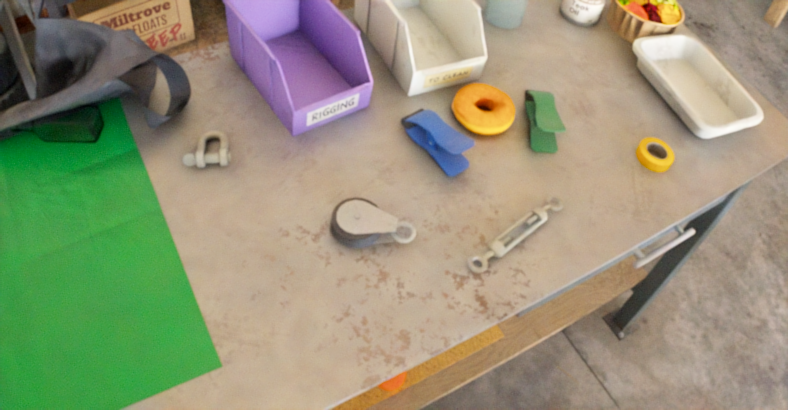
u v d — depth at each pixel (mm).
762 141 1068
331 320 745
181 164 860
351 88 992
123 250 762
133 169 843
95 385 650
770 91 2629
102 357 671
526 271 824
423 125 902
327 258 798
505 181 916
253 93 965
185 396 661
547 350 1690
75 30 838
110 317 702
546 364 1663
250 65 949
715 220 1299
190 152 876
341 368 709
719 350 1751
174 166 857
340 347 725
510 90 1045
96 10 1781
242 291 752
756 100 1146
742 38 2880
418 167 911
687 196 950
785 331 1820
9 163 819
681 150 1015
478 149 949
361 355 722
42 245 747
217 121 919
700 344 1756
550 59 1116
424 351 736
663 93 1086
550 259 841
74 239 760
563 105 1040
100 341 682
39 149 843
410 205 867
